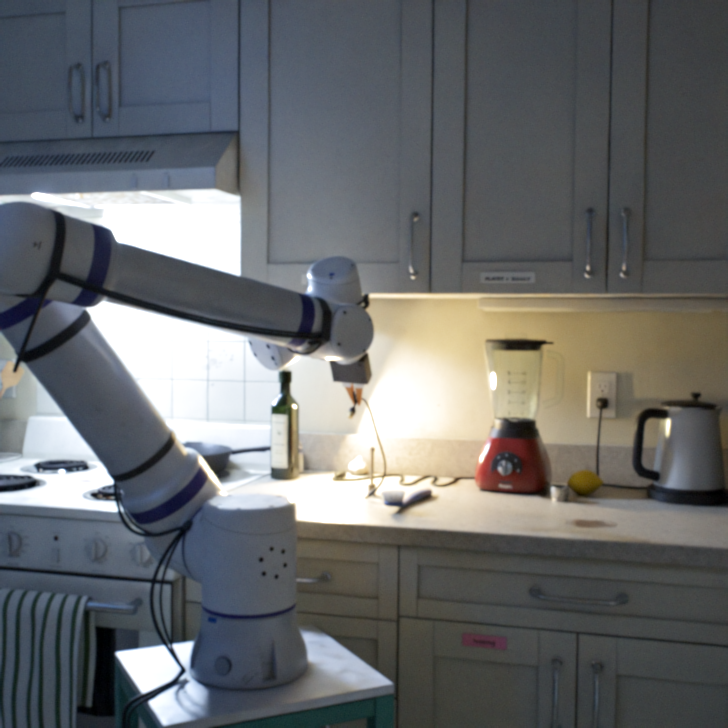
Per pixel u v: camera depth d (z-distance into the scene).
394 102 2.139
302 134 2.198
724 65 1.956
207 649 1.543
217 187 2.132
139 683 1.536
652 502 2.125
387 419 2.502
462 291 2.107
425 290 2.129
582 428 2.372
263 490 2.231
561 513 1.992
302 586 1.938
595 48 2.013
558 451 2.369
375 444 2.491
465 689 1.858
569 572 1.789
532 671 1.822
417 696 1.876
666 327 2.310
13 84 2.391
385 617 1.886
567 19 2.033
